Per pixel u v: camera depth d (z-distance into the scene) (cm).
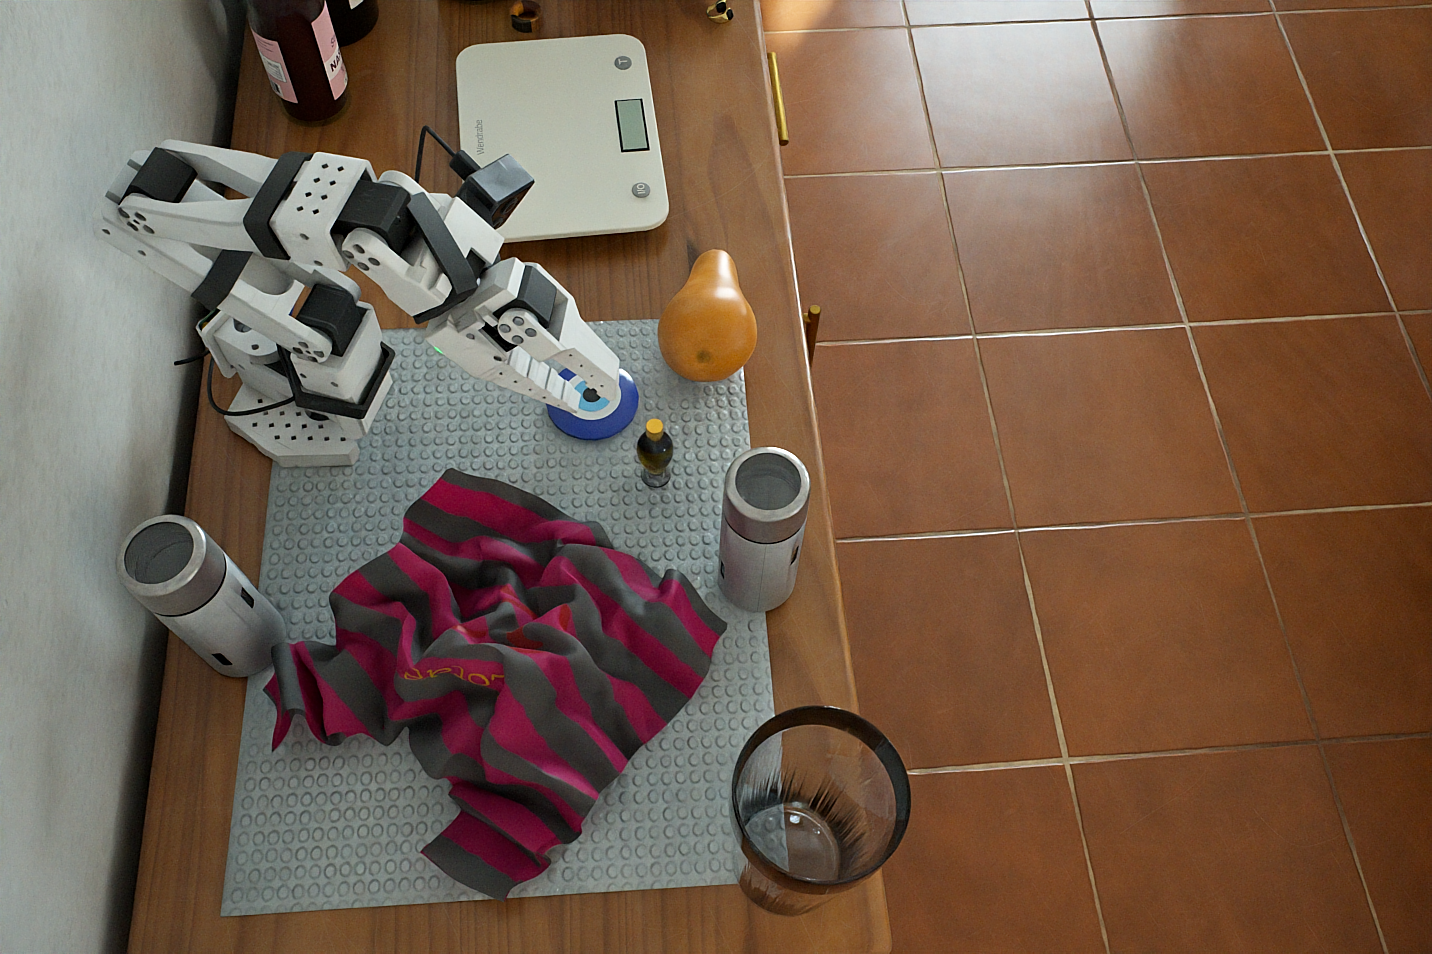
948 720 170.7
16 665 66.3
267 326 76.7
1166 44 232.5
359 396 83.3
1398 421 195.3
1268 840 164.4
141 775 81.7
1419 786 168.4
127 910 78.4
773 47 229.3
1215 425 194.0
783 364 94.2
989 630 177.0
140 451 84.7
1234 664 175.7
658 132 104.7
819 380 195.8
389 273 68.3
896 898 159.6
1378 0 239.5
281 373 84.8
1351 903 161.0
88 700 74.6
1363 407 196.4
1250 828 165.1
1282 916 160.0
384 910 75.1
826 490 89.6
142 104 88.9
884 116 222.2
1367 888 161.9
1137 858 162.8
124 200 70.7
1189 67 229.9
